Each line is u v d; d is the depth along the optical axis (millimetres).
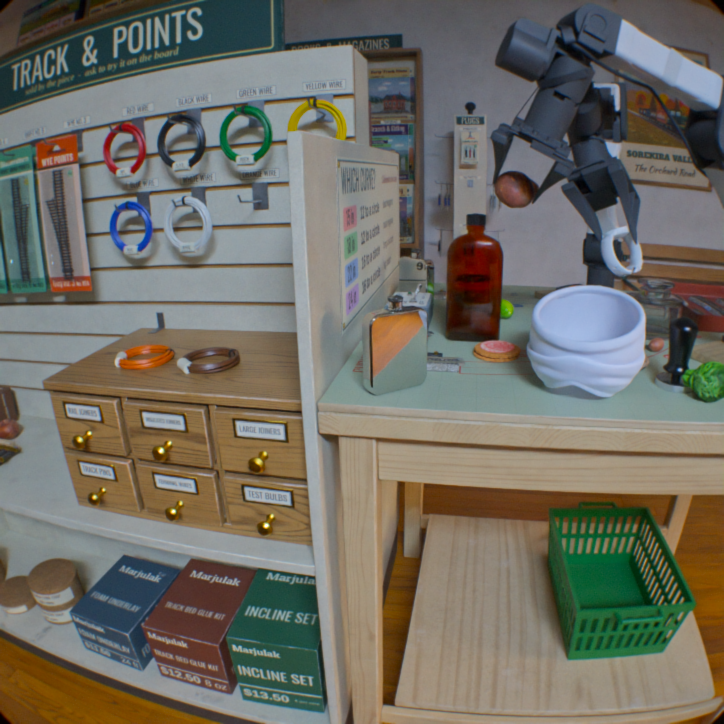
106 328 1148
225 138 892
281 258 1010
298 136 579
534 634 1100
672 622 940
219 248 1029
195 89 929
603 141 742
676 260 2580
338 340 797
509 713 914
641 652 987
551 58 580
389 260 1225
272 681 971
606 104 749
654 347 834
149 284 1087
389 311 683
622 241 2567
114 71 1013
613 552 1288
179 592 1107
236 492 805
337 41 2535
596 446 630
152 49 982
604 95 747
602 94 749
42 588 1139
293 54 875
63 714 1009
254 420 751
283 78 894
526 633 1105
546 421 635
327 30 2554
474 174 2362
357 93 912
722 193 663
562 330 785
